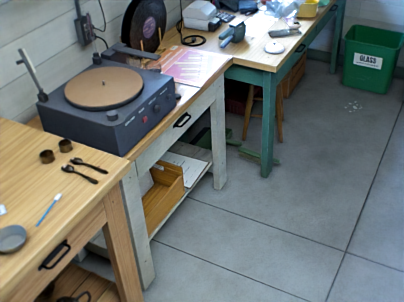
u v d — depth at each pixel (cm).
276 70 236.4
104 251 224.6
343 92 358.8
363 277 228.3
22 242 126.8
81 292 199.7
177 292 223.0
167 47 242.6
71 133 176.0
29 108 193.9
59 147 160.3
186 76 218.6
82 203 141.7
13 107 186.3
